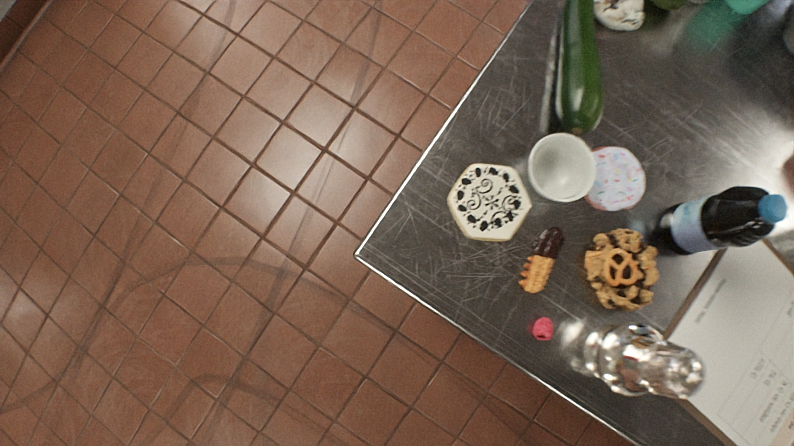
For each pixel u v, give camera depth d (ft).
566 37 1.619
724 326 1.590
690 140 1.684
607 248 1.562
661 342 1.224
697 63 1.721
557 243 1.591
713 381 1.568
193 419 4.409
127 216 4.632
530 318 1.610
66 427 4.376
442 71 4.802
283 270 4.574
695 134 1.687
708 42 1.733
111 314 4.523
